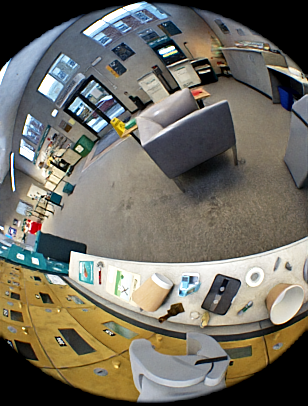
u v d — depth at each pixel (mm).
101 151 3534
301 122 234
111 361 80
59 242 1542
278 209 669
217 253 875
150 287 313
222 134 727
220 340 130
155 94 2538
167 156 856
